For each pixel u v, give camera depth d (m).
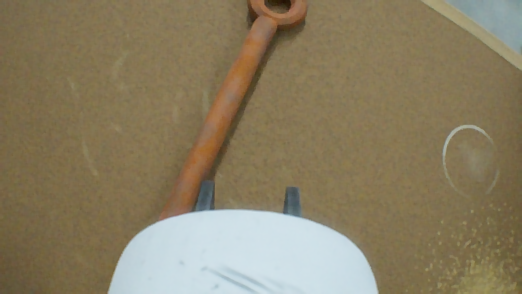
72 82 0.249
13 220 0.227
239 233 0.091
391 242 0.247
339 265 0.090
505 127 0.272
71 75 0.249
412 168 0.258
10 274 0.219
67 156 0.239
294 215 0.119
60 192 0.234
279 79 0.261
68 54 0.252
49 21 0.256
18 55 0.249
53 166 0.237
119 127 0.246
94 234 0.231
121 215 0.235
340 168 0.253
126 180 0.240
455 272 0.246
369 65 0.269
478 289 0.245
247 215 0.098
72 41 0.254
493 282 0.247
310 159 0.253
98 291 0.224
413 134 0.262
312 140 0.255
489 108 0.273
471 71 0.278
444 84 0.273
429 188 0.256
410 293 0.241
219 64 0.260
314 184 0.250
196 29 0.263
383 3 0.281
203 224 0.095
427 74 0.273
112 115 0.247
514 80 0.281
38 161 0.236
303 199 0.247
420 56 0.275
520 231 0.256
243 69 0.244
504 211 0.258
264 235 0.091
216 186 0.244
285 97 0.259
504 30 1.355
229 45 0.263
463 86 0.274
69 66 0.251
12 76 0.245
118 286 0.087
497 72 0.281
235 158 0.249
